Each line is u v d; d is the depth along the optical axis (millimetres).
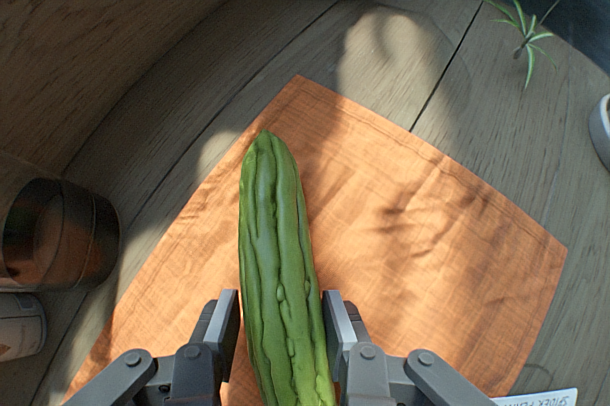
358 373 65
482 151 149
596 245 124
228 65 181
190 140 165
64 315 137
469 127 154
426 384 59
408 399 66
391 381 66
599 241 125
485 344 117
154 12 156
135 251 147
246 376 123
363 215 142
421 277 130
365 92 166
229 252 142
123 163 165
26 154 130
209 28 198
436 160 148
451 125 156
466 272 129
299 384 88
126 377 55
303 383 88
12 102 104
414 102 162
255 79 175
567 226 131
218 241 144
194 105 173
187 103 174
